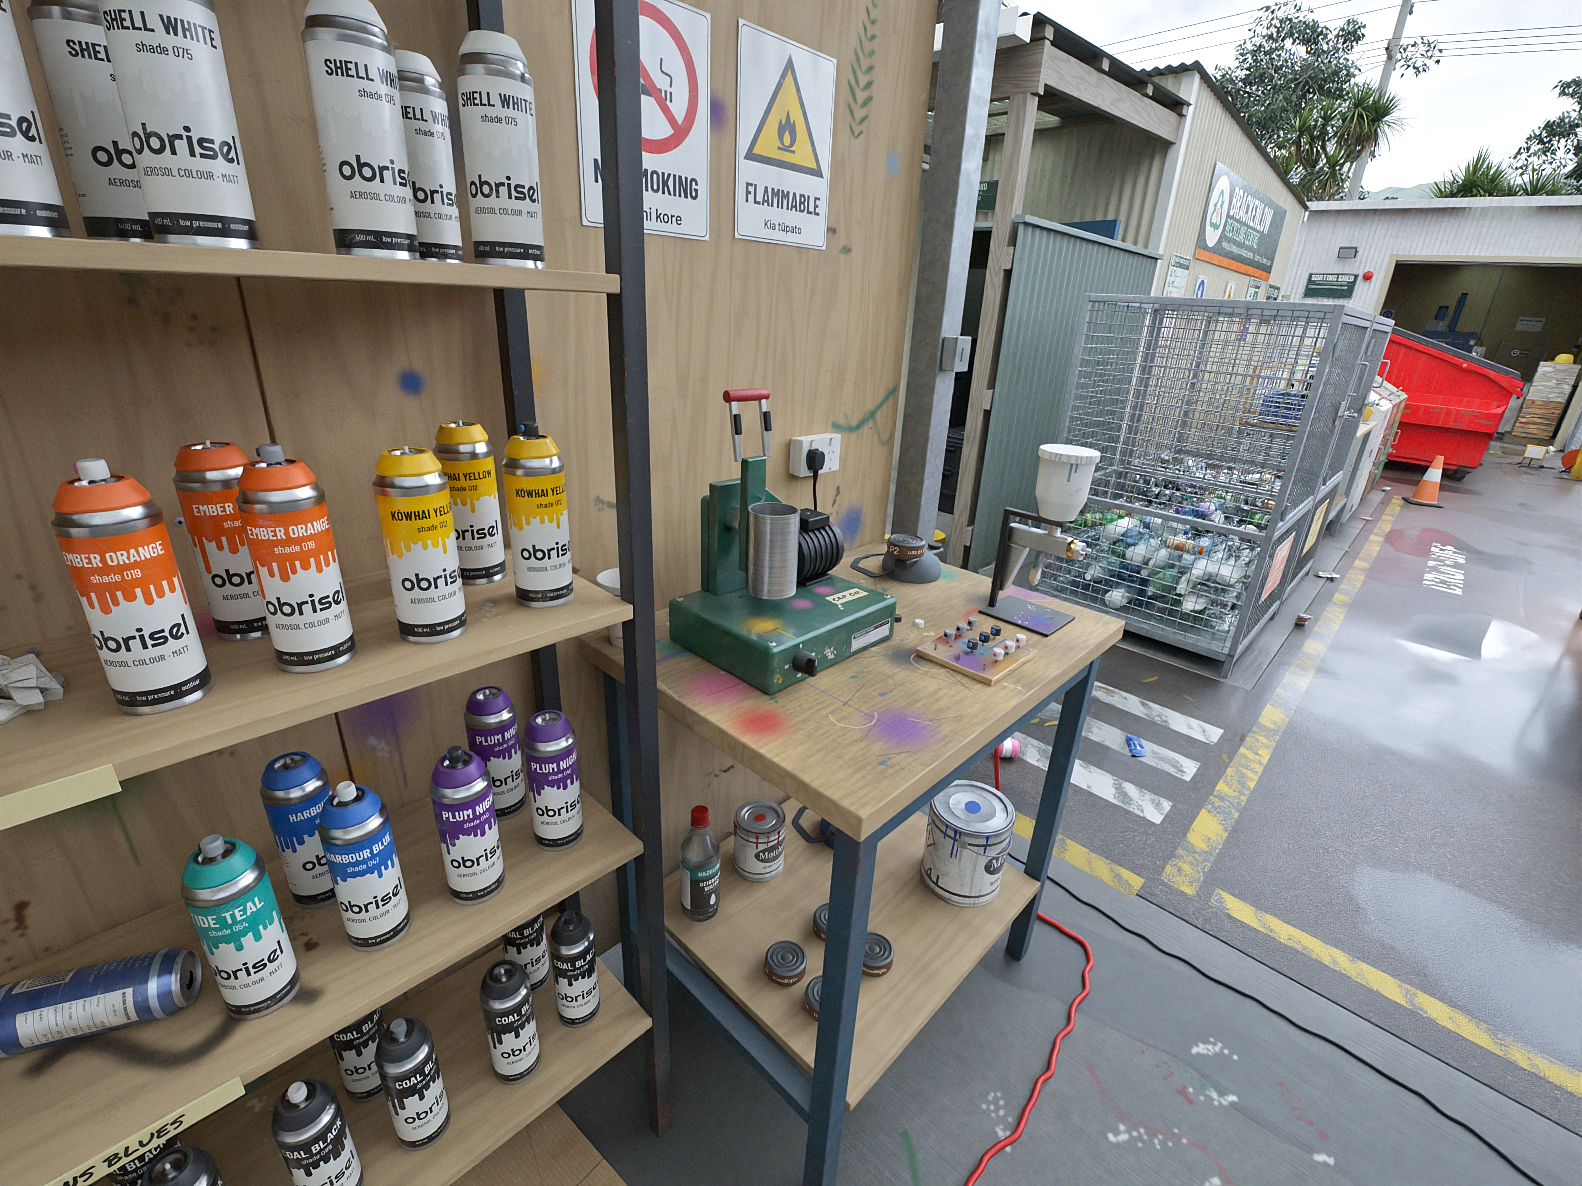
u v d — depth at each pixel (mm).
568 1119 1236
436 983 1133
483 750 938
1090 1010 1497
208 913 640
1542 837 2089
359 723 937
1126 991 1543
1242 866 1924
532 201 653
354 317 796
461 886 835
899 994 1238
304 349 771
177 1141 802
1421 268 14525
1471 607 3932
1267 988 1564
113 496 517
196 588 763
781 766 847
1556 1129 1290
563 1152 1187
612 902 1405
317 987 734
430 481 663
